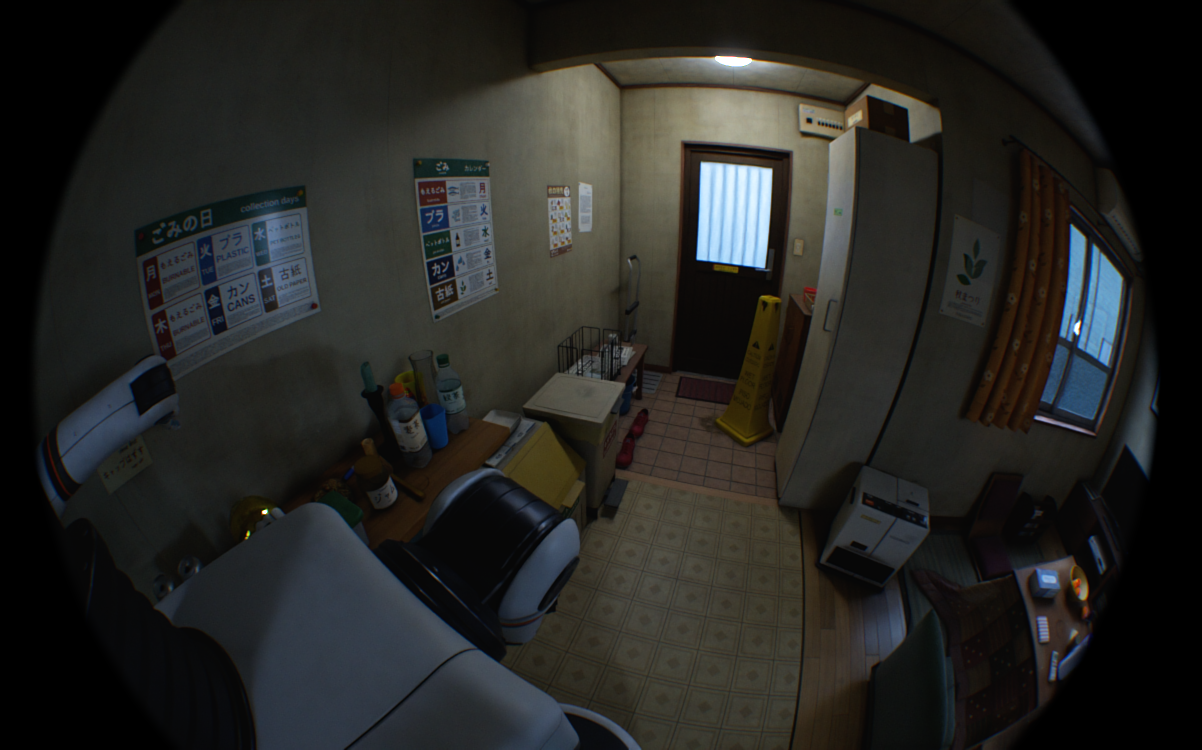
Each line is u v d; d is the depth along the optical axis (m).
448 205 0.960
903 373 1.115
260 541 0.110
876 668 0.659
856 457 1.336
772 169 2.040
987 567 0.783
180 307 0.306
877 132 0.765
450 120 0.846
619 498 1.638
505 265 1.327
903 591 0.962
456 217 1.008
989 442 0.954
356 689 0.066
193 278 0.322
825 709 0.632
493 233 1.210
